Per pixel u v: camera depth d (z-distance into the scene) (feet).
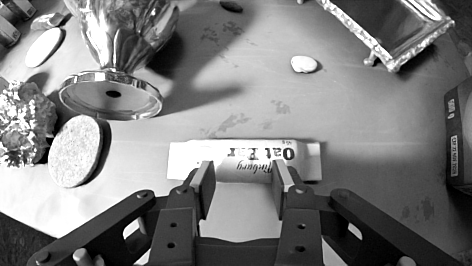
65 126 0.578
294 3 0.734
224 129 0.560
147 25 0.459
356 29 0.482
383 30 0.528
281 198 0.297
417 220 0.409
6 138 0.469
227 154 0.463
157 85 0.635
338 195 0.240
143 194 0.264
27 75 0.772
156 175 0.530
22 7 0.929
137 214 0.237
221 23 0.714
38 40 0.815
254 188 0.497
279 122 0.553
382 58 0.443
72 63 0.740
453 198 0.408
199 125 0.571
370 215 0.188
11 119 0.527
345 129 0.528
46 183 0.547
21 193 0.540
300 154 0.457
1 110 0.490
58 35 0.802
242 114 0.571
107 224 0.200
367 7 0.573
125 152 0.562
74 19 0.885
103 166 0.552
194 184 0.310
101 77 0.340
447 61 0.584
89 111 0.516
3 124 0.524
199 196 0.308
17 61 0.845
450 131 0.461
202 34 0.701
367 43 0.465
